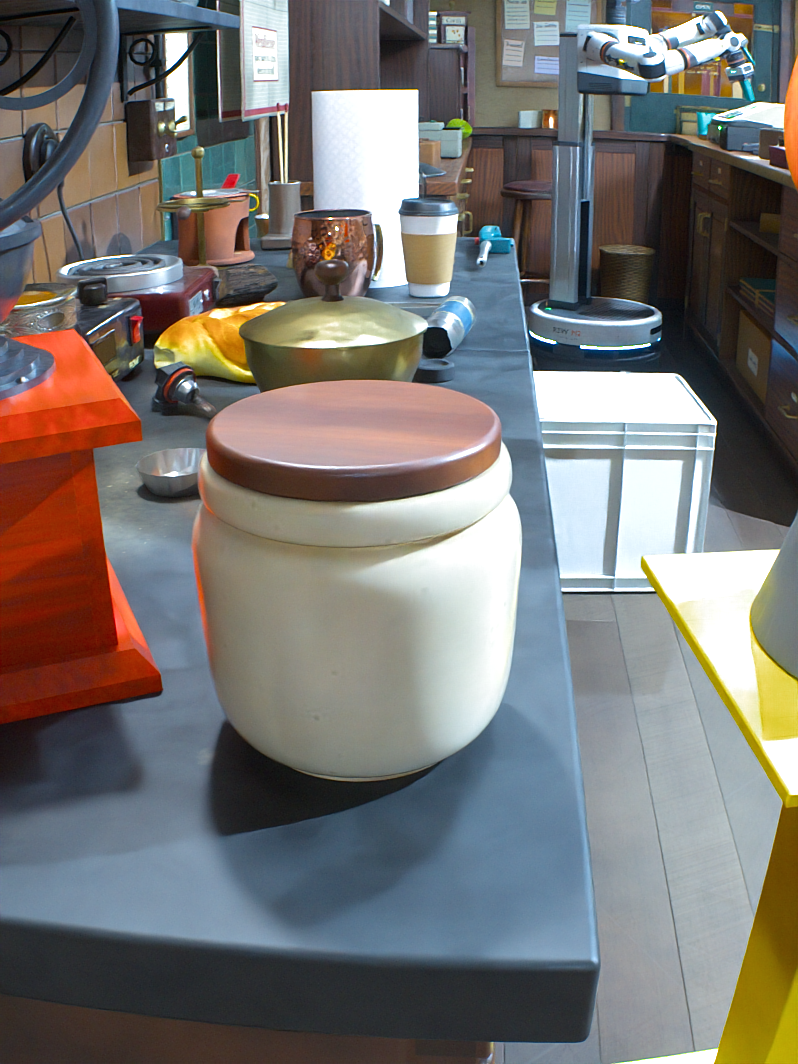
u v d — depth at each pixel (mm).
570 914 319
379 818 365
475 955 304
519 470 675
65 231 1239
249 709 367
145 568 547
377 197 1187
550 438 2345
